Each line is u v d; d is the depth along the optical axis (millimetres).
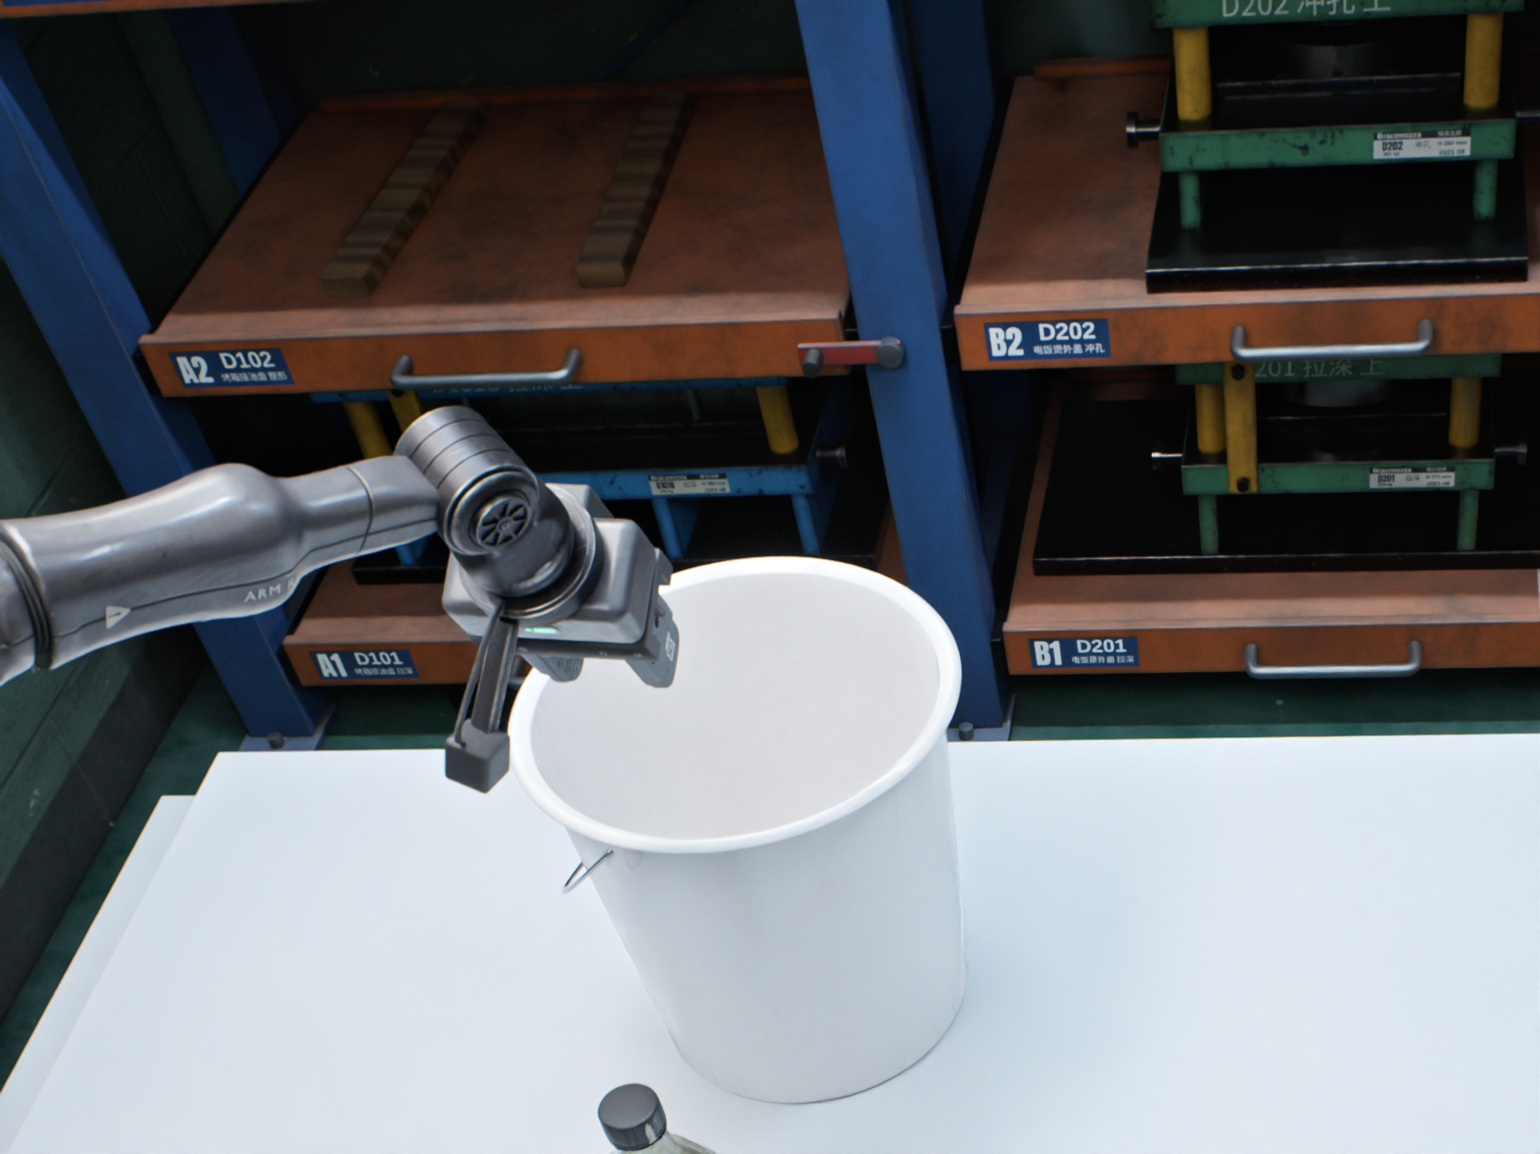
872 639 1364
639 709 1384
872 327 2505
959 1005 1446
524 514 935
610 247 2618
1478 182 2442
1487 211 2468
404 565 3022
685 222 2706
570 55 2995
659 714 1398
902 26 2288
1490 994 1419
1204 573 2896
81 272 2535
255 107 2950
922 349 2523
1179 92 2403
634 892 1256
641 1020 1471
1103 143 2747
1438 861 1505
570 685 1325
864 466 3086
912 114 2343
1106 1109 1383
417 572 3025
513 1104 1431
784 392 2773
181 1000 1523
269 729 3088
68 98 2895
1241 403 2660
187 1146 1431
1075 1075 1404
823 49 2256
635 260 2645
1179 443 3055
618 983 1496
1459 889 1485
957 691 1257
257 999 1517
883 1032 1374
